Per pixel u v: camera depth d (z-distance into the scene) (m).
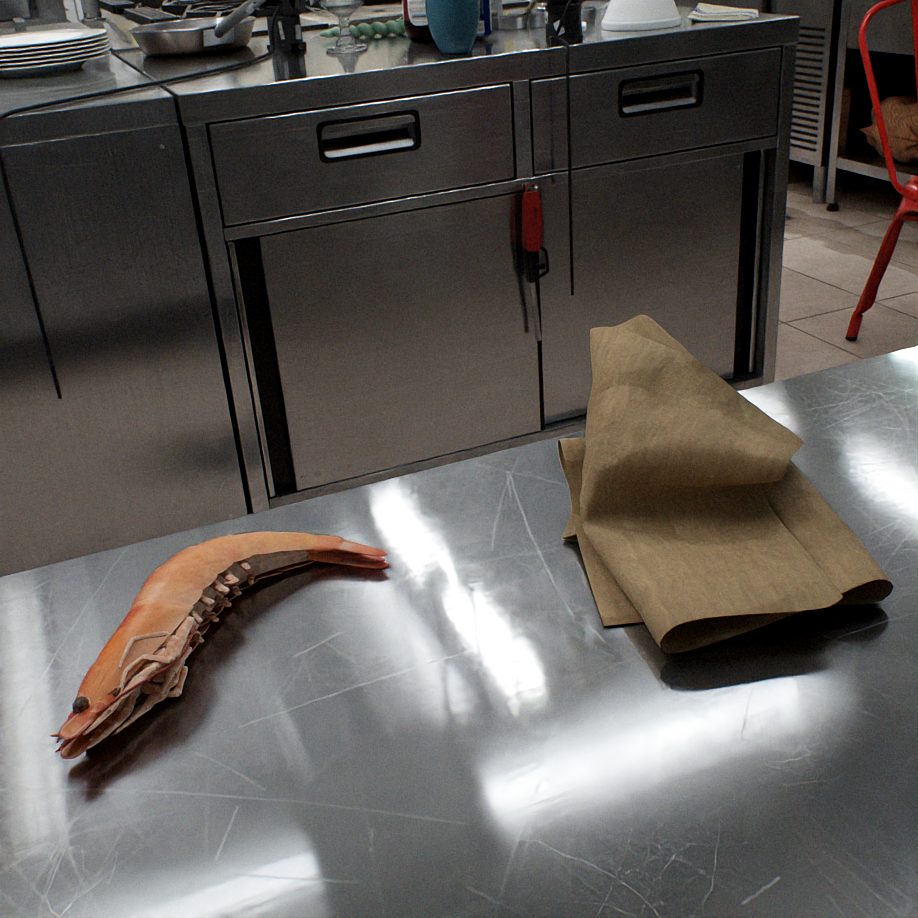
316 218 1.717
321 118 1.659
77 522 1.762
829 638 0.339
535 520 0.416
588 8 2.109
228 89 1.592
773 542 0.367
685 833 0.273
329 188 1.707
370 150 1.711
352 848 0.276
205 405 1.768
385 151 1.716
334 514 0.432
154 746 0.316
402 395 1.905
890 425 0.467
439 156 1.755
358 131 1.719
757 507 0.390
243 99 1.605
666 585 0.345
